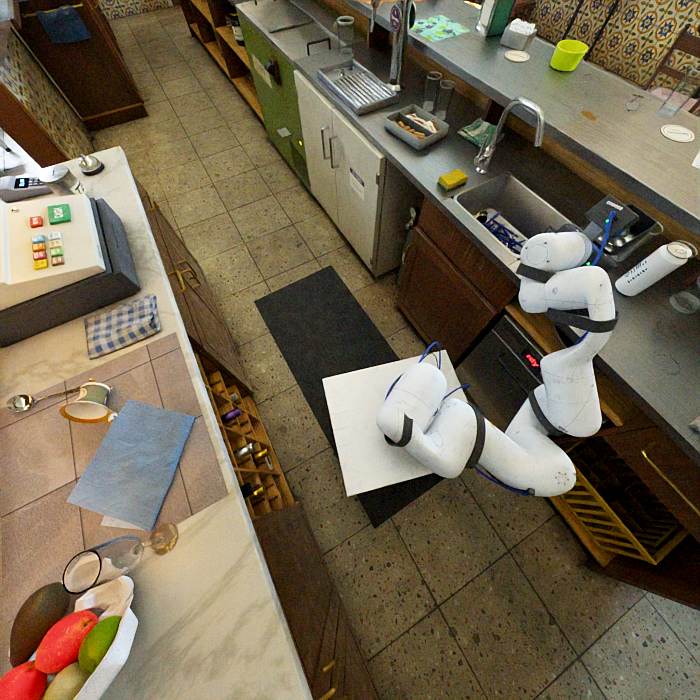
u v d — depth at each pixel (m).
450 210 1.053
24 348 0.831
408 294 1.643
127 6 4.142
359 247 1.922
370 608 1.251
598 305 0.490
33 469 0.686
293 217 2.318
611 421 0.940
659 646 1.184
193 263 1.752
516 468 0.576
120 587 0.585
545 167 1.153
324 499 1.436
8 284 0.720
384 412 0.571
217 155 2.696
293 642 0.610
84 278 0.800
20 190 1.088
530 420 0.681
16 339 0.828
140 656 0.541
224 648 0.544
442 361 0.934
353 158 1.461
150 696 0.518
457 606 1.249
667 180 0.839
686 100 2.142
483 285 1.101
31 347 0.832
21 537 0.626
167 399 0.756
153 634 0.554
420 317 1.640
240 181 2.525
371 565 1.317
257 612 0.566
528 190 1.096
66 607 0.525
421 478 1.469
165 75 3.397
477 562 1.316
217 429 0.737
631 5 2.944
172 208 2.387
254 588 0.583
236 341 1.833
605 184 1.066
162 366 0.798
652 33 2.906
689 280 0.881
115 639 0.450
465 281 1.156
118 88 2.756
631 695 1.124
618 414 0.867
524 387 1.081
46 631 0.499
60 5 2.257
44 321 0.827
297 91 1.688
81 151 2.421
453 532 1.367
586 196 1.075
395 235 1.743
